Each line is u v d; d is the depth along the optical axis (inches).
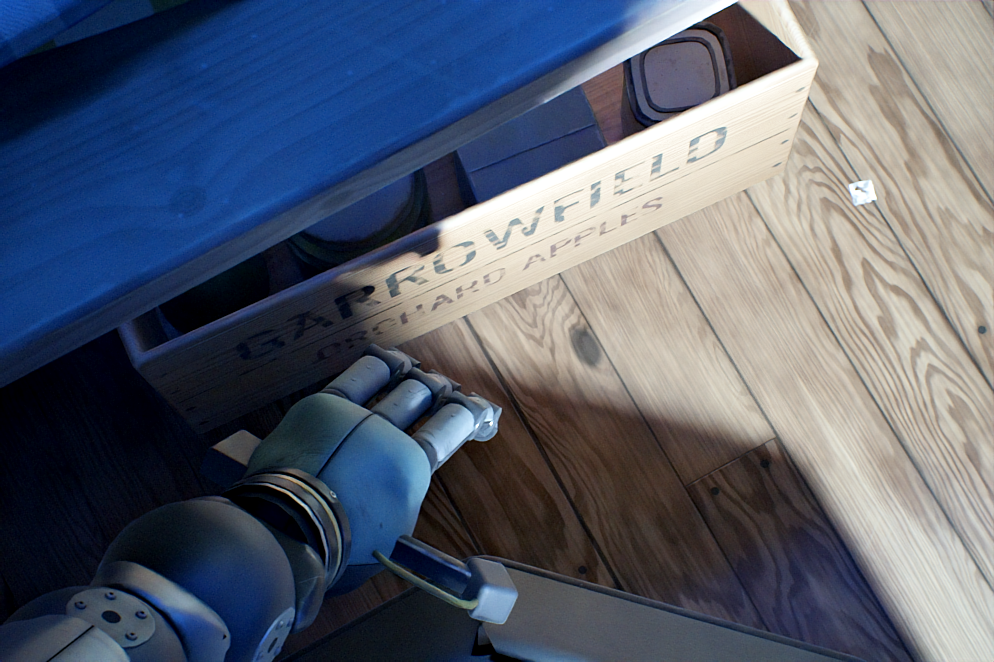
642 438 53.31
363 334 51.43
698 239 54.51
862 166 54.87
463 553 52.72
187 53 23.31
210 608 31.02
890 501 52.79
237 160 23.00
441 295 51.26
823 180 54.81
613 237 53.41
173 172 22.98
